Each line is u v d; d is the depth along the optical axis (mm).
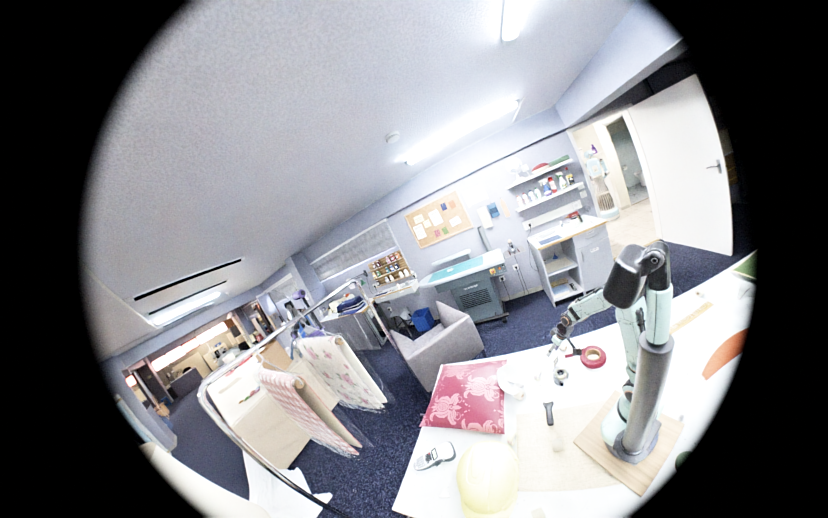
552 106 1729
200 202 685
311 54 407
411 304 3328
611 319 1370
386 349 2989
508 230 2445
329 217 2466
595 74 917
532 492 314
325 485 994
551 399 582
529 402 624
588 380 556
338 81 568
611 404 410
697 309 408
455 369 925
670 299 133
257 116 511
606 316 1438
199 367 5541
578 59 853
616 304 189
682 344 376
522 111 1657
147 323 1441
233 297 4314
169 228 644
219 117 408
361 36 422
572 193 2022
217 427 2019
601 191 2984
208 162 531
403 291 2963
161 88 200
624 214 2930
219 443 1609
